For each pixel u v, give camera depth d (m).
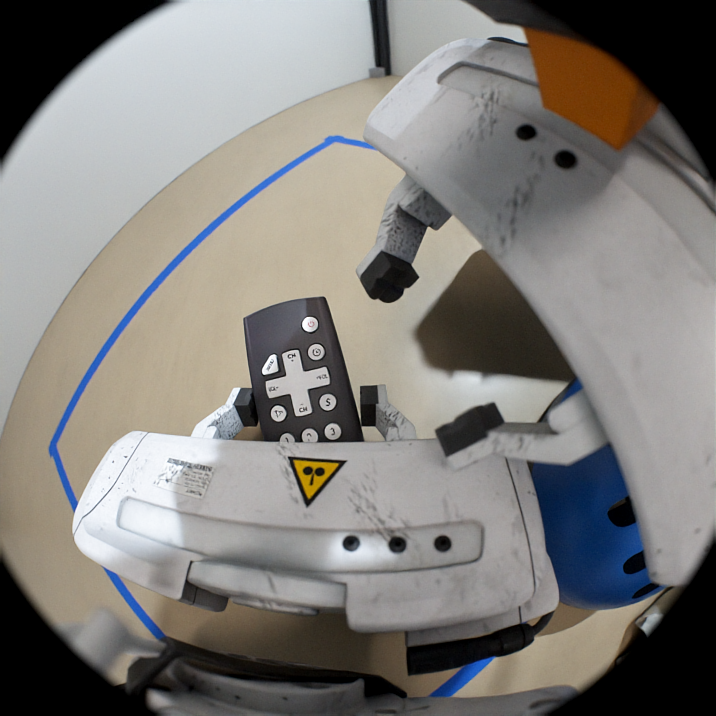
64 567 0.163
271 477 0.097
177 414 0.231
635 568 0.065
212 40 0.238
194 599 0.066
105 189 0.311
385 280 0.104
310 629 0.152
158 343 0.265
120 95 0.204
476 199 0.061
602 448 0.108
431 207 0.091
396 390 0.220
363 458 0.103
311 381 0.145
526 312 0.233
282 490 0.092
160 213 0.376
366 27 0.417
